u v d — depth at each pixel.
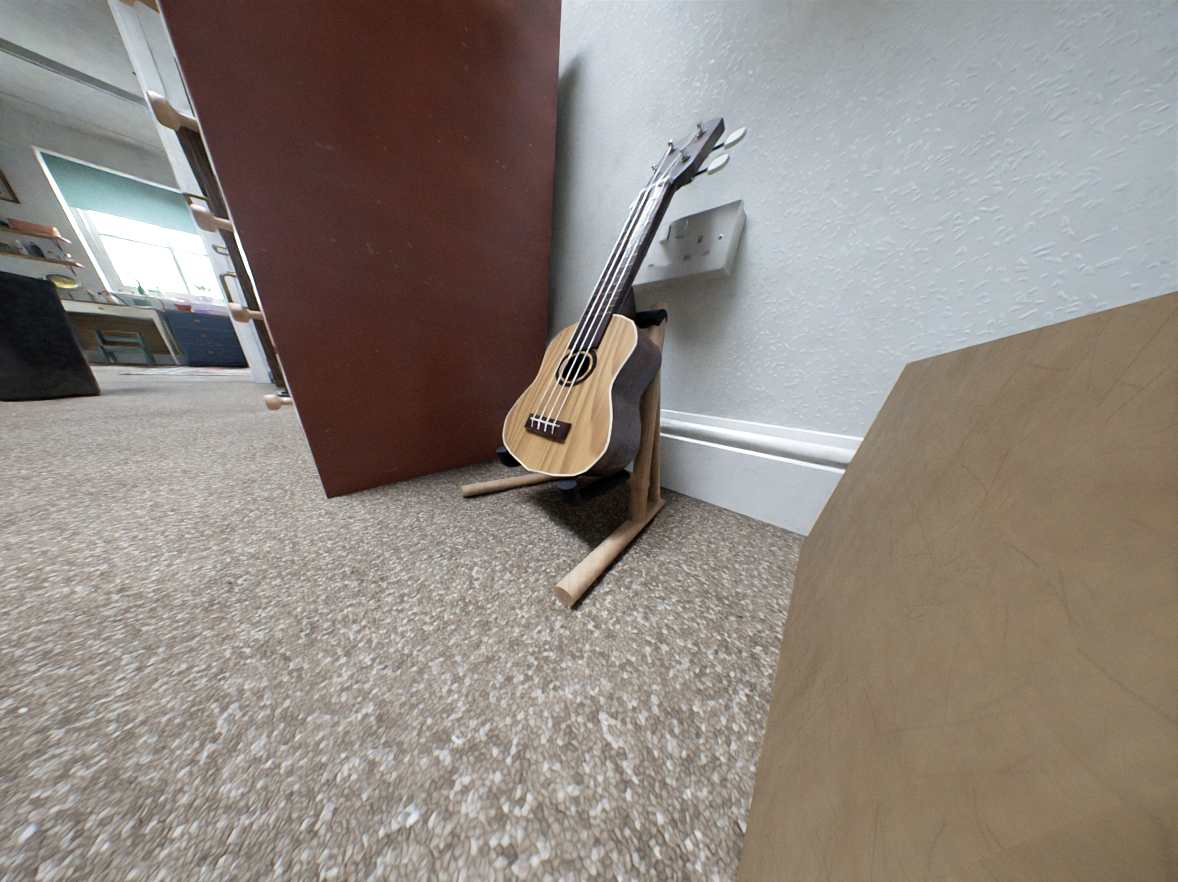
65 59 1.829
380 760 0.125
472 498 0.372
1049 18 0.179
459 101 0.315
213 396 1.082
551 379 0.288
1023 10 0.184
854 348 0.274
